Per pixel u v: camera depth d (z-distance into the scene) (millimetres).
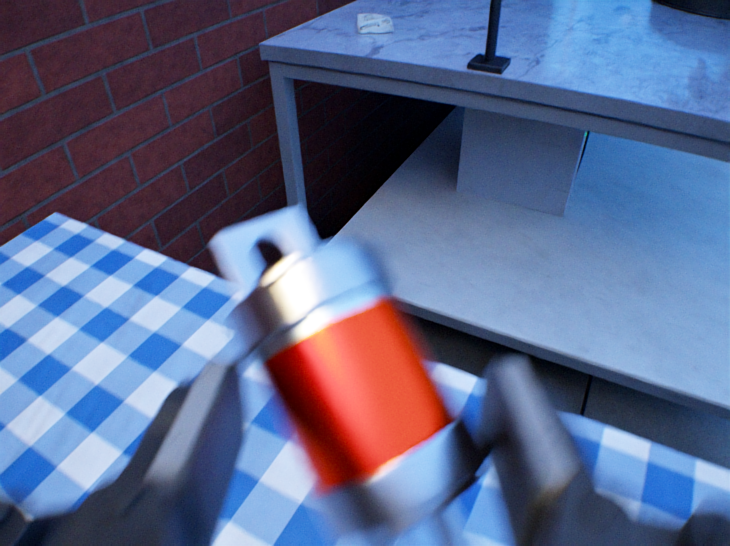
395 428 95
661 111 704
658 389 1024
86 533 65
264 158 1267
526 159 1421
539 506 79
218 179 1137
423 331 1453
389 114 1866
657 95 734
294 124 1090
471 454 98
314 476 102
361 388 97
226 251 128
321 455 98
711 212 1484
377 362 99
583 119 778
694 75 809
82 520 67
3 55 646
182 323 516
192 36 939
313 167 1495
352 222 1481
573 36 976
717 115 680
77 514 74
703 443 1138
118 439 413
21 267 595
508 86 794
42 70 703
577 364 1092
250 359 112
